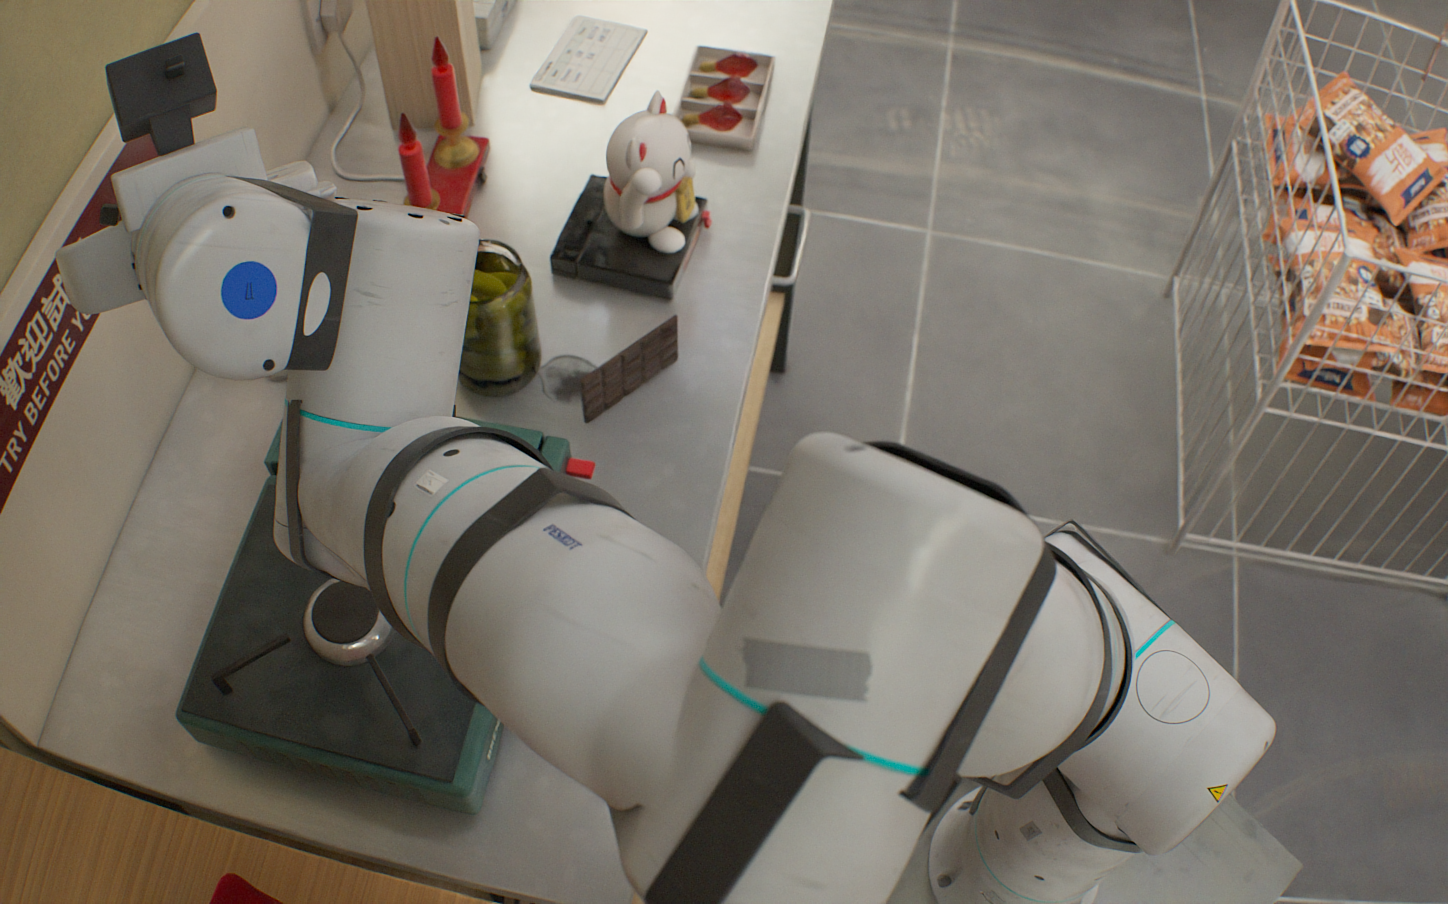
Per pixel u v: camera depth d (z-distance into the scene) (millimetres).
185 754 1042
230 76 1209
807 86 1529
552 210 1402
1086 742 636
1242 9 2986
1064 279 2430
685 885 413
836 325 2345
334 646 1003
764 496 2141
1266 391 1702
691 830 416
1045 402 2266
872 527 408
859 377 2282
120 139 1029
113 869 882
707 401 1266
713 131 1473
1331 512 2157
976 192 2549
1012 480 2174
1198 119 2721
